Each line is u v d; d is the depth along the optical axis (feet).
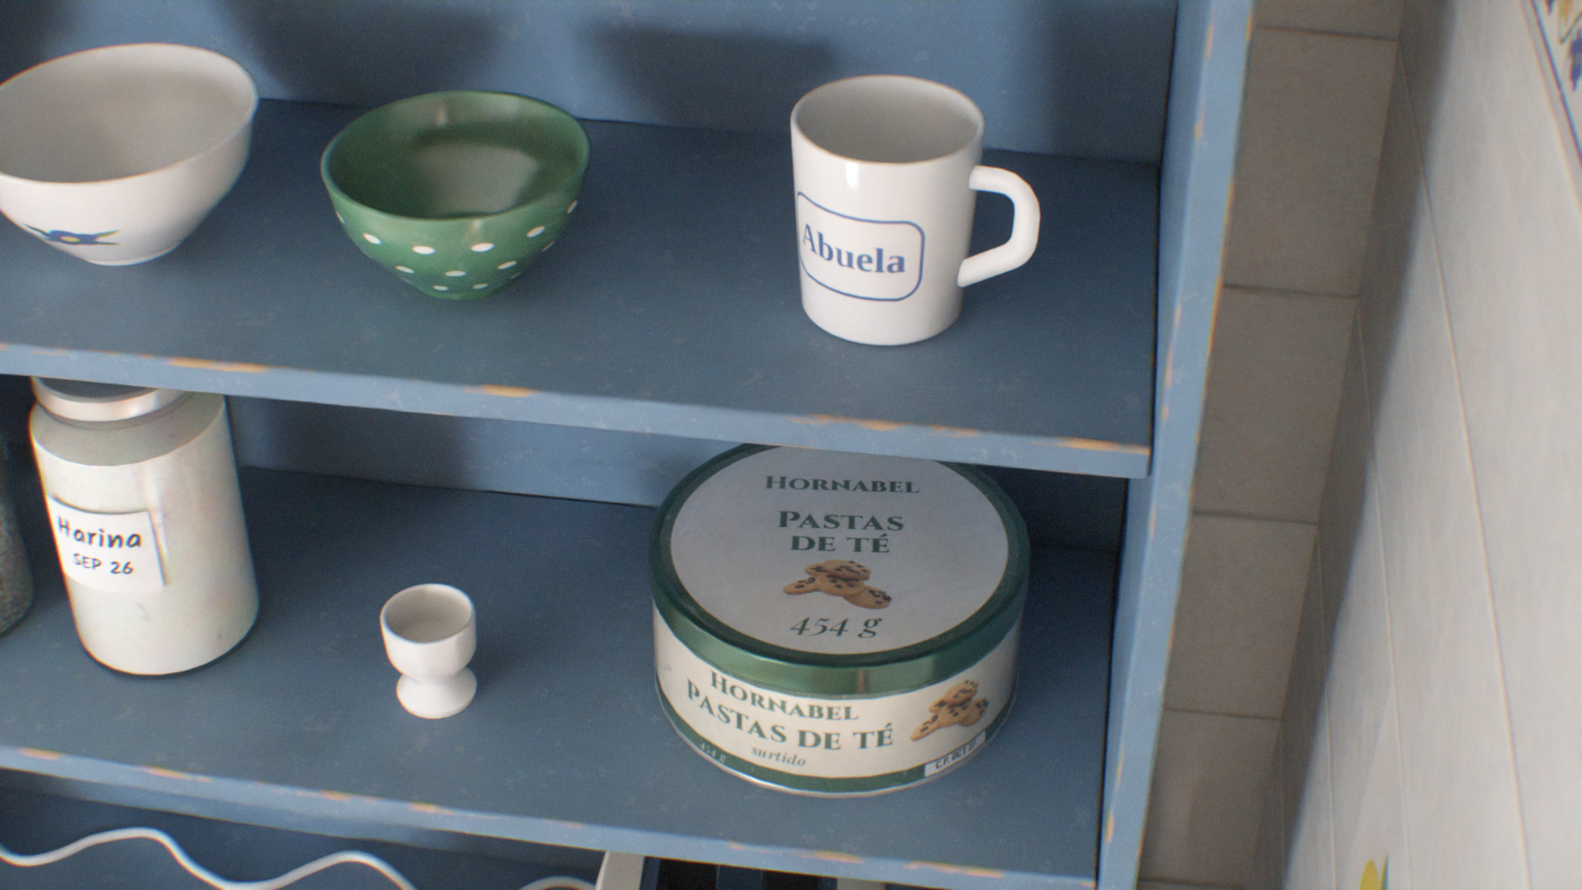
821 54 3.629
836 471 3.853
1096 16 3.519
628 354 3.196
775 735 3.561
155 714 3.744
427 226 3.103
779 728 3.549
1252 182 3.745
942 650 3.486
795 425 3.089
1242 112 2.683
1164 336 3.025
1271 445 4.048
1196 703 4.430
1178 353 2.887
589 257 3.403
